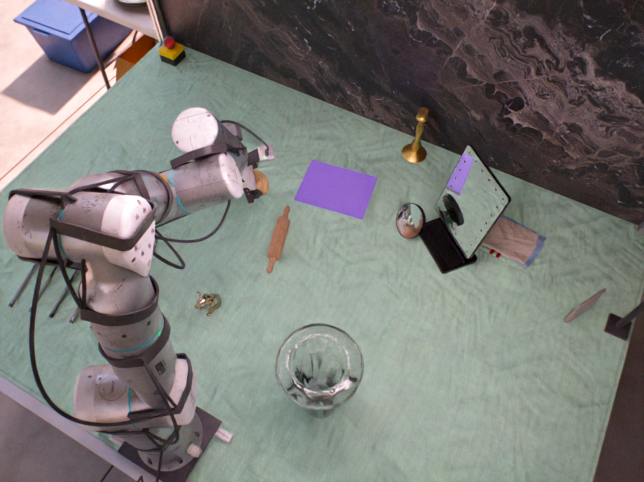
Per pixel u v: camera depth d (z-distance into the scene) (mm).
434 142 1833
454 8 1415
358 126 1886
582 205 1713
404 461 1316
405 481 1292
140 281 781
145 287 796
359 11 1571
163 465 1264
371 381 1418
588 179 1631
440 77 1610
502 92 1543
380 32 1591
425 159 1809
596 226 1672
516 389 1408
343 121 1898
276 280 1572
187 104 1939
